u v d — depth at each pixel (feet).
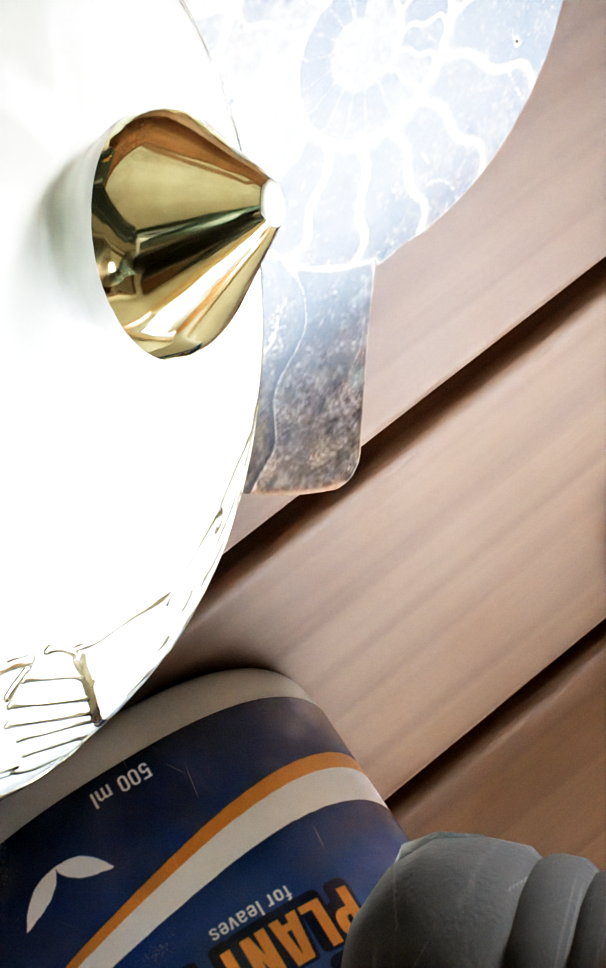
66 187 0.618
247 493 1.007
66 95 0.629
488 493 1.180
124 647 0.673
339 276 0.971
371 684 1.205
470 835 0.382
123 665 0.679
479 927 0.347
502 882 0.353
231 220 0.594
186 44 0.697
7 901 1.020
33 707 0.653
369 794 1.074
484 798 1.324
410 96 0.942
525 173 1.072
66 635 0.645
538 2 0.957
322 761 1.074
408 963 0.349
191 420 0.671
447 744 1.274
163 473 0.661
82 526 0.635
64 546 0.632
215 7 0.859
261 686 1.108
